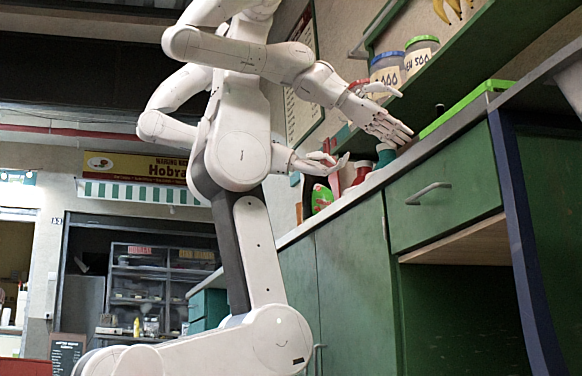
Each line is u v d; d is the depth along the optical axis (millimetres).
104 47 4081
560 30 1281
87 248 9664
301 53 1444
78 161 6972
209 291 2842
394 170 1180
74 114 5886
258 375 1175
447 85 1604
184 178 6935
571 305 768
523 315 714
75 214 6774
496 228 913
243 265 1309
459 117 964
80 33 4043
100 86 3954
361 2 2464
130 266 6616
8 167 6897
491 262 1157
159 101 1763
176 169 6977
